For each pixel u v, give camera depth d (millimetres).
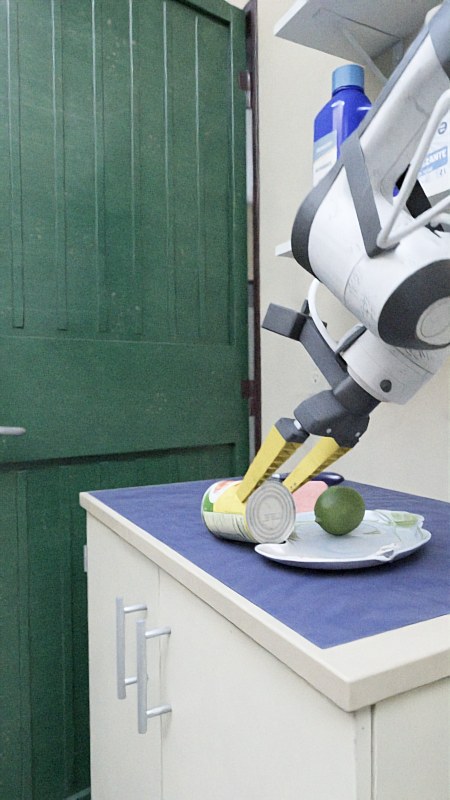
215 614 593
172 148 1392
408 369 547
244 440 1530
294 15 966
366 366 560
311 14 964
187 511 906
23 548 1178
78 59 1244
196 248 1445
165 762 733
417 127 467
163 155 1381
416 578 583
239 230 1510
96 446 1264
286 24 990
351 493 720
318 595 539
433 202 735
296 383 1361
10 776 1172
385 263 456
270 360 1463
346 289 491
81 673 1266
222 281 1498
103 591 987
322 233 503
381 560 585
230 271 1512
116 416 1293
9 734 1169
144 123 1347
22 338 1159
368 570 610
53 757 1228
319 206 508
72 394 1227
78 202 1248
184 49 1415
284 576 593
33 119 1184
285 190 1385
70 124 1234
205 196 1461
